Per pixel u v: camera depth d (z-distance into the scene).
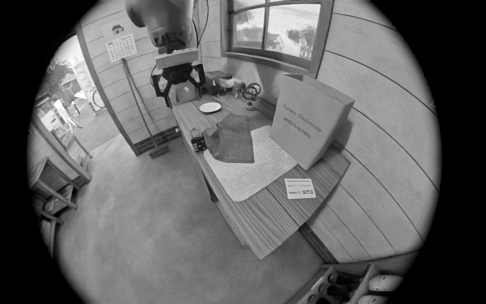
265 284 0.740
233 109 0.675
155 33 0.159
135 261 0.771
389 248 0.273
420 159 0.155
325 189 0.362
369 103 0.286
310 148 0.359
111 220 0.984
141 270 0.729
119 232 0.920
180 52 0.186
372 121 0.303
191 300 0.630
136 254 0.818
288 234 0.281
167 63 0.191
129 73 0.923
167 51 0.176
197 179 1.411
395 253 0.233
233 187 0.370
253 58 0.660
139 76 1.015
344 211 0.538
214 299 0.654
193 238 0.998
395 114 0.210
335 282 0.489
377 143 0.307
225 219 1.130
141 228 0.997
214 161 0.433
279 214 0.318
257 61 0.648
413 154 0.179
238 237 0.942
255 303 0.631
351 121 0.381
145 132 1.504
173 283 0.710
